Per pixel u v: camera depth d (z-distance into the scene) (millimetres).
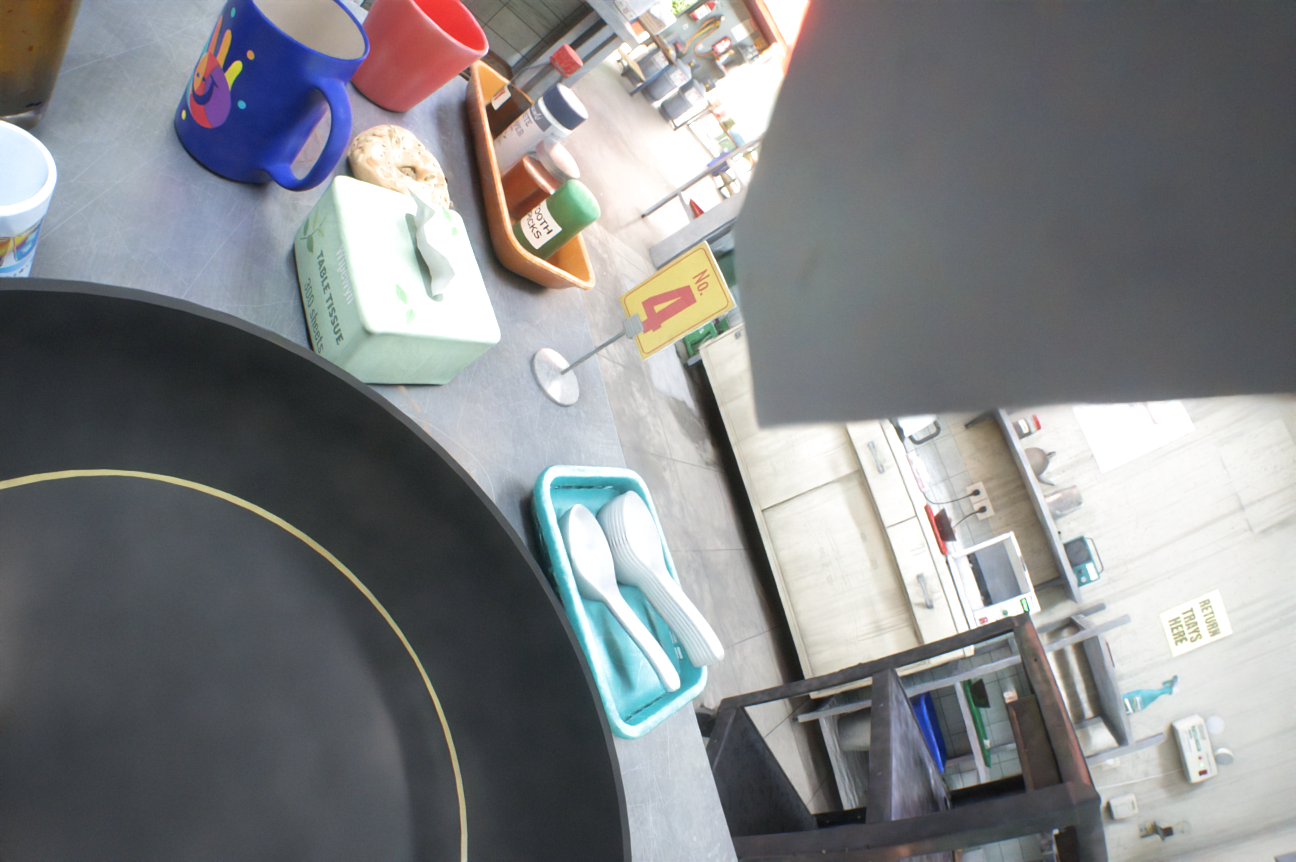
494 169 427
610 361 2136
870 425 2176
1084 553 1860
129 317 120
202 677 154
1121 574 1853
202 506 179
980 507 2227
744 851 939
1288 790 1247
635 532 417
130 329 124
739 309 3166
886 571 2083
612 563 376
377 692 214
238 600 179
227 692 160
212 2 253
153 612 148
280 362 163
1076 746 721
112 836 106
